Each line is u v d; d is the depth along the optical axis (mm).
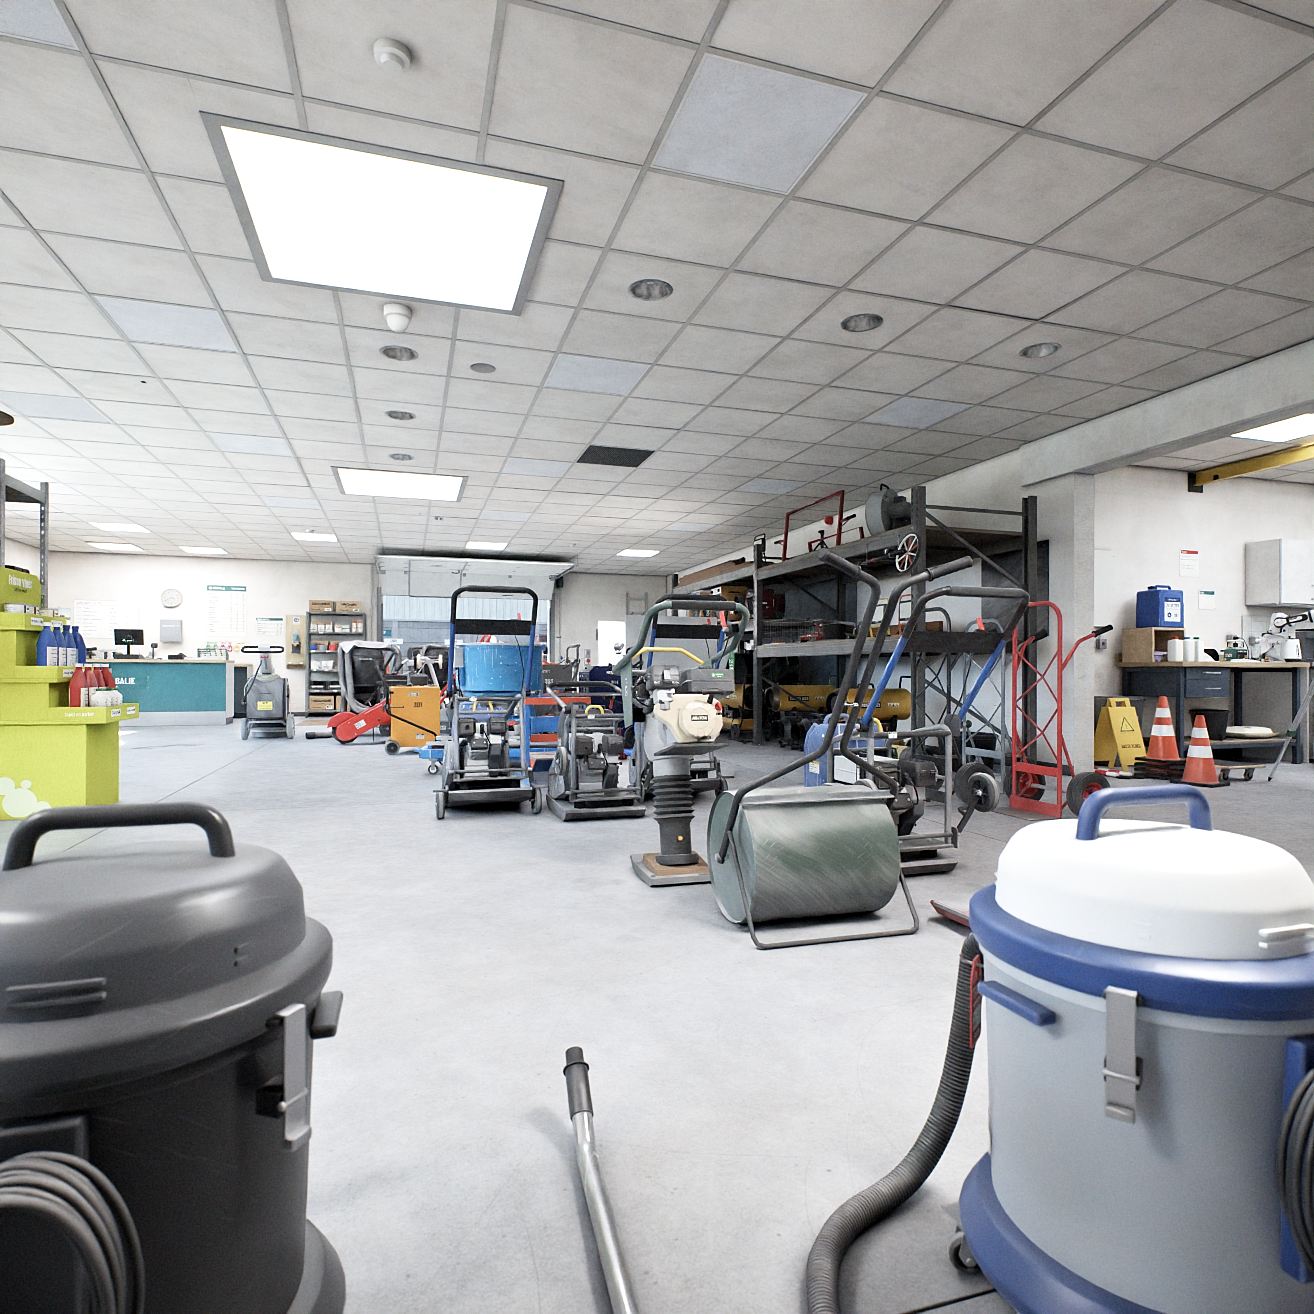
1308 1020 792
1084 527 6142
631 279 3804
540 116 2686
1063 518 6209
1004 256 3584
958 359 4766
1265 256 3575
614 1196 1209
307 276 3830
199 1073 702
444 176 3976
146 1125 679
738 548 12127
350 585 13897
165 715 11251
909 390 5295
